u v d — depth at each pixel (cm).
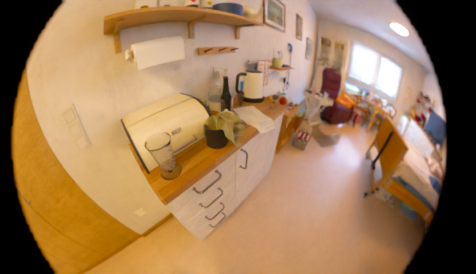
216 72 84.3
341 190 120.3
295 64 190.9
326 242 79.3
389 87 168.8
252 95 90.2
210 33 66.1
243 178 90.0
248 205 121.2
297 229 96.5
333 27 208.4
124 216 68.6
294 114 155.6
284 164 160.7
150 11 25.5
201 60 72.3
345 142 190.9
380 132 119.8
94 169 46.0
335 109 201.3
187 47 61.3
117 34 30.0
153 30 42.8
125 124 45.5
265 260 78.3
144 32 40.2
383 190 87.1
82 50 21.9
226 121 57.6
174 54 48.7
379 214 77.3
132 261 66.1
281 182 140.2
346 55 231.8
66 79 21.4
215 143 53.8
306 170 150.6
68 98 25.6
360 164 146.9
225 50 79.4
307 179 140.0
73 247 27.3
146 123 46.6
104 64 34.1
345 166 148.3
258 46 104.0
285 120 142.6
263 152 99.1
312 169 151.0
